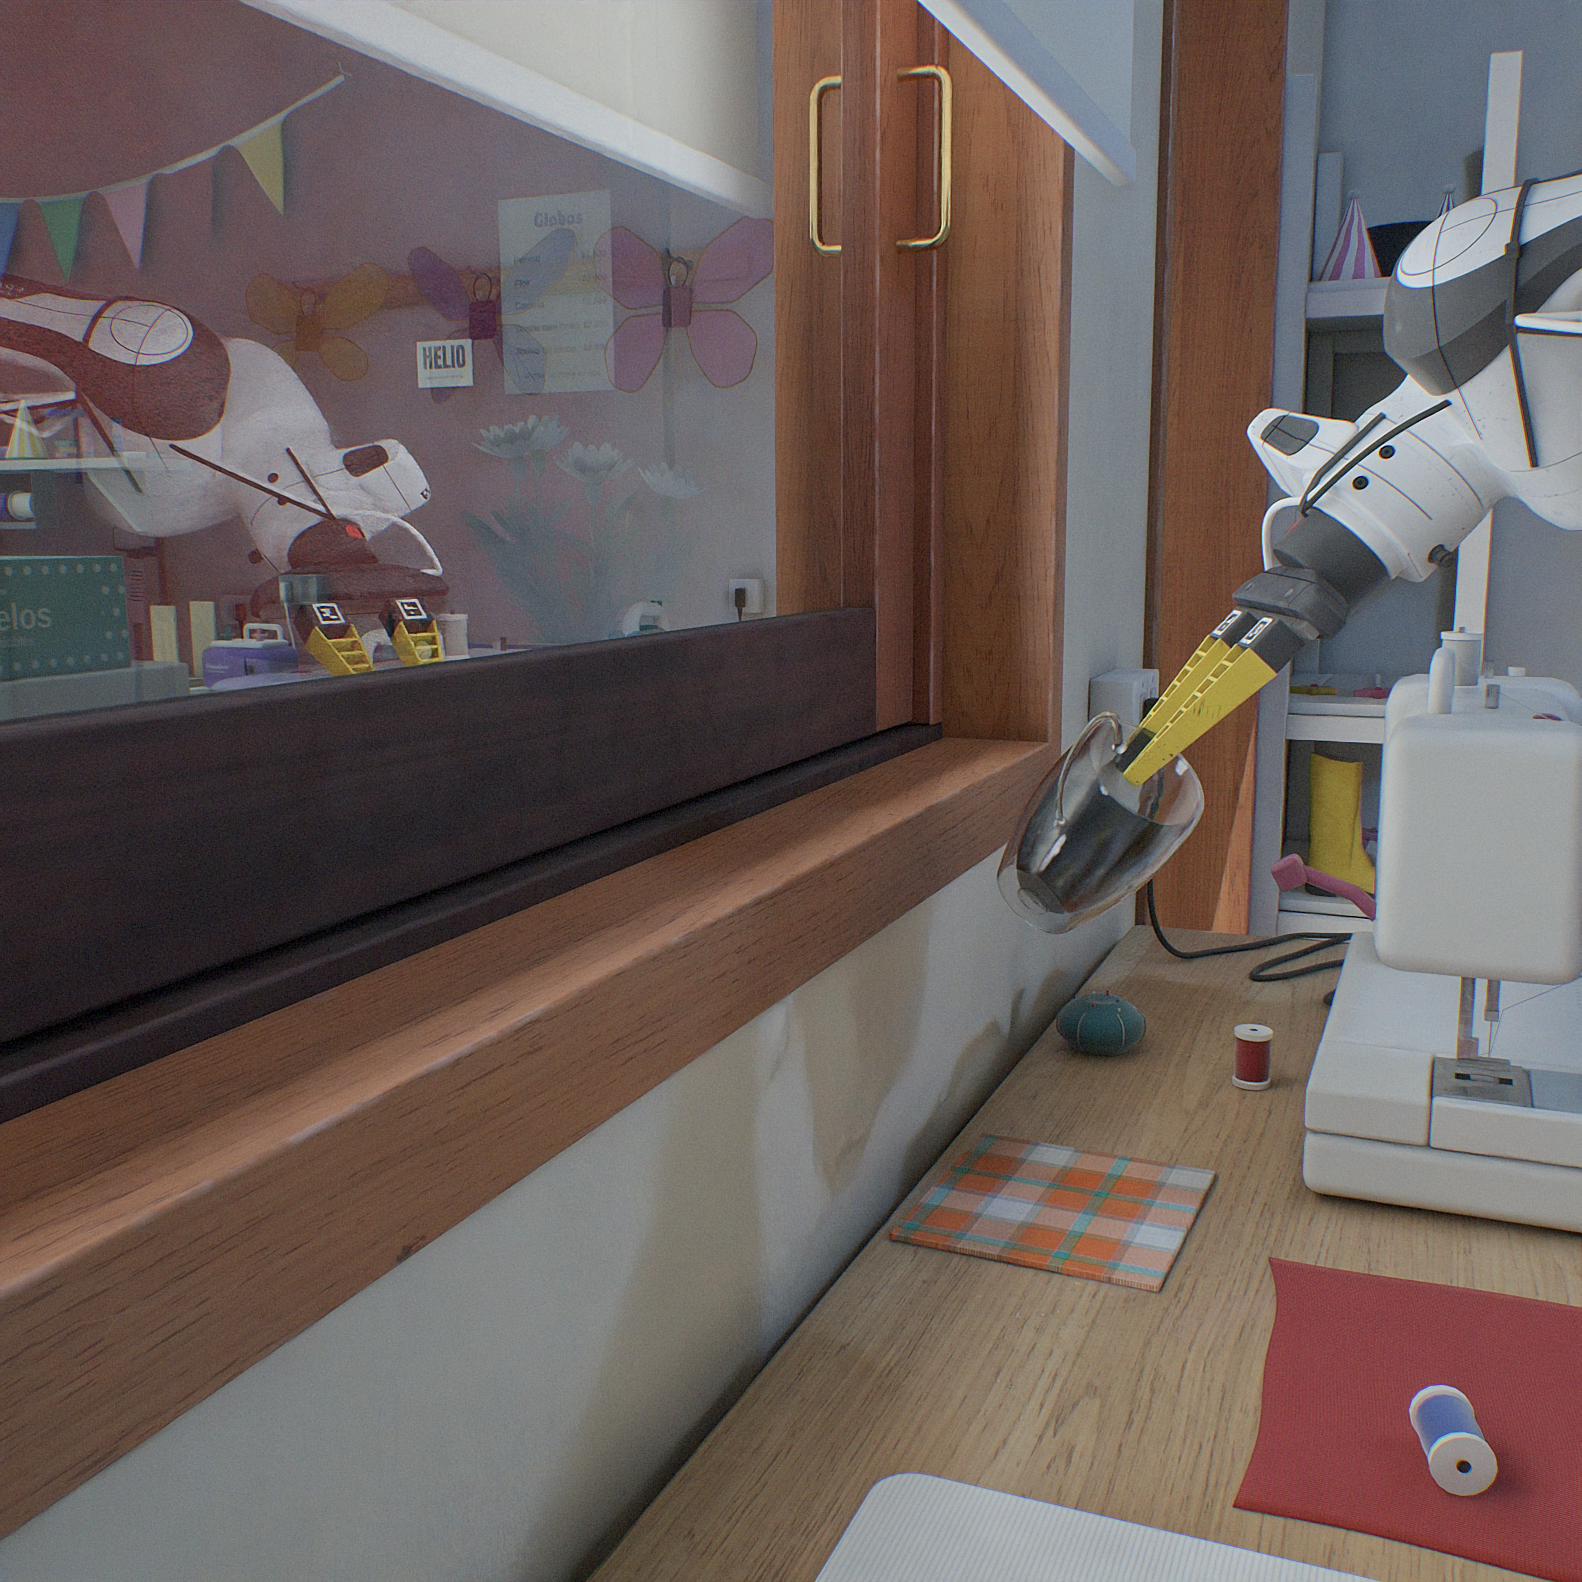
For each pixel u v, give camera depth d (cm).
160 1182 41.8
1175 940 155.4
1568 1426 71.4
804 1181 85.0
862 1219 94.1
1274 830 265.7
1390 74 296.3
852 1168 92.0
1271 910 267.9
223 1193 42.3
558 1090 58.2
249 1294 43.5
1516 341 70.9
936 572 125.0
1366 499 83.9
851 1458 69.4
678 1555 62.9
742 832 89.2
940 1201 94.8
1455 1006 109.1
